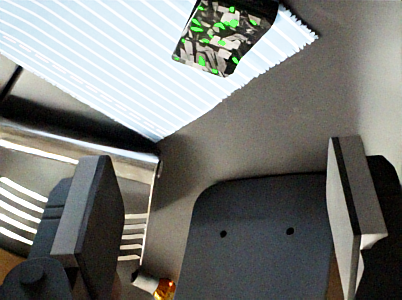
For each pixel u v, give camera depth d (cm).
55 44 24.3
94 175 13.4
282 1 19.8
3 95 29.6
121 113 28.1
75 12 22.2
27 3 22.2
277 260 28.5
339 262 13.3
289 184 30.1
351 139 13.4
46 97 28.4
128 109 27.6
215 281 29.9
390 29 20.0
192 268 31.0
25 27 23.6
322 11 19.9
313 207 28.8
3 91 30.5
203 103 25.9
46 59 25.3
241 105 25.7
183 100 26.0
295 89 23.9
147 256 47.9
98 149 29.6
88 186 13.1
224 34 20.7
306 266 27.6
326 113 25.0
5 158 35.8
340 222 12.8
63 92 27.7
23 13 22.8
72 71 25.7
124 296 62.0
